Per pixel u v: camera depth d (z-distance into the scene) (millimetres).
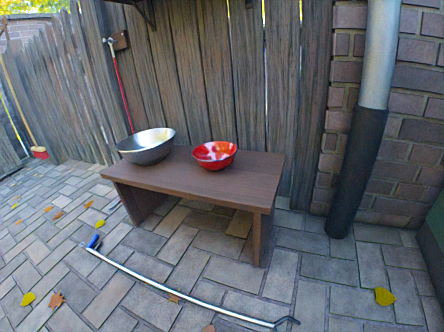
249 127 723
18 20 1396
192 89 724
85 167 1481
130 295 545
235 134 762
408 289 445
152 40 665
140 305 516
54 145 1546
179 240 747
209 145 647
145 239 762
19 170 1671
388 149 534
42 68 1045
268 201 450
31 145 1884
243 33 546
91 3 593
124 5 613
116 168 687
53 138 1501
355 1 370
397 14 287
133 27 658
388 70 358
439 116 412
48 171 1527
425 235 534
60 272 610
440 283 397
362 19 385
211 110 744
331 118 564
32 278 572
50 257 671
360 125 453
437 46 332
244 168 596
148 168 658
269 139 717
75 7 694
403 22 343
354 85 490
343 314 439
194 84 709
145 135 769
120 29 681
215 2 517
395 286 466
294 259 625
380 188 610
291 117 640
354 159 503
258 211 449
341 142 591
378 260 557
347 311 443
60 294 531
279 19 486
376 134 436
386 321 390
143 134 766
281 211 846
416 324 354
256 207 444
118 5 620
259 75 604
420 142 479
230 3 505
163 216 882
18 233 802
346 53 449
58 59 945
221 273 609
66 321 449
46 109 1298
